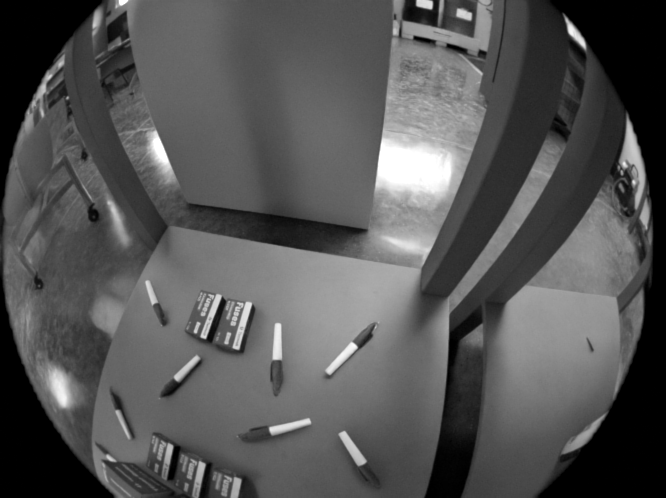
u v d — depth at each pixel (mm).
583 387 238
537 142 163
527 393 275
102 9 1838
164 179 937
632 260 611
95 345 508
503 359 319
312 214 747
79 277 646
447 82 1651
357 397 309
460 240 287
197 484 199
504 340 338
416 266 676
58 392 350
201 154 642
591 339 295
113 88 2942
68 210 888
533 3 61
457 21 2540
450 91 1514
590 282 594
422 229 751
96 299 601
